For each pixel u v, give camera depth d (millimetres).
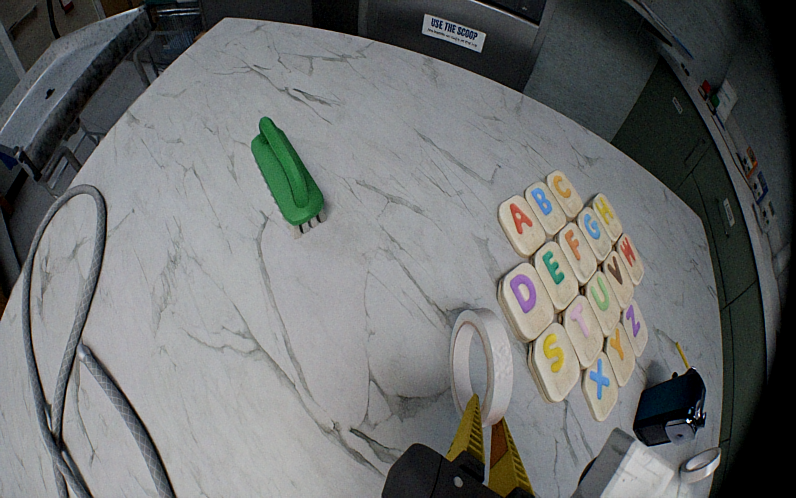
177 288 309
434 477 92
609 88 889
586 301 259
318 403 247
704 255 254
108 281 306
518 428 213
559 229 328
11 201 1241
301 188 304
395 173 397
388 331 285
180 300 301
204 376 256
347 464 214
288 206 324
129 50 697
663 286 256
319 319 294
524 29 519
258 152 369
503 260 321
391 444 223
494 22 548
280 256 334
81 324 260
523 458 193
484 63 634
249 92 506
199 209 370
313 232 350
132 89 1825
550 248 304
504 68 614
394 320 291
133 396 232
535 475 178
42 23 1724
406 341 279
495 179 390
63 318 267
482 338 197
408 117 460
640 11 439
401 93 495
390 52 574
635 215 341
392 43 714
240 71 548
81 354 229
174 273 319
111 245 337
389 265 326
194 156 424
